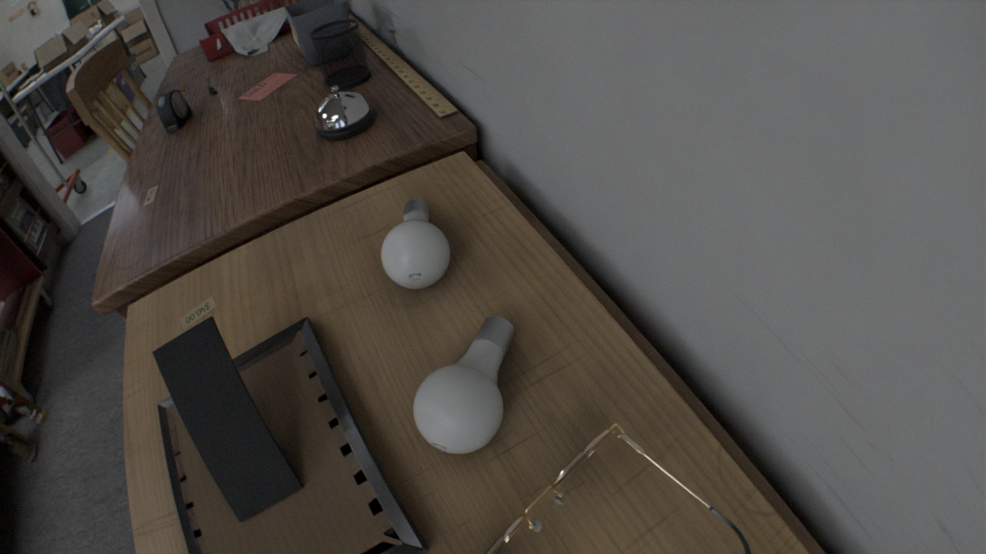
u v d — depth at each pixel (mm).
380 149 489
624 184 332
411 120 530
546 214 490
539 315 337
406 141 498
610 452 264
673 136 260
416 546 216
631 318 415
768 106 186
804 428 246
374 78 629
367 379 304
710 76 210
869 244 163
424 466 262
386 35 775
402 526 223
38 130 2971
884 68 122
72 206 1755
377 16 776
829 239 185
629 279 388
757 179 214
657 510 237
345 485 239
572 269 397
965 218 113
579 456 219
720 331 298
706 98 221
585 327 329
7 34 2256
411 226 326
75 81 506
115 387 1032
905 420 166
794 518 238
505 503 245
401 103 564
